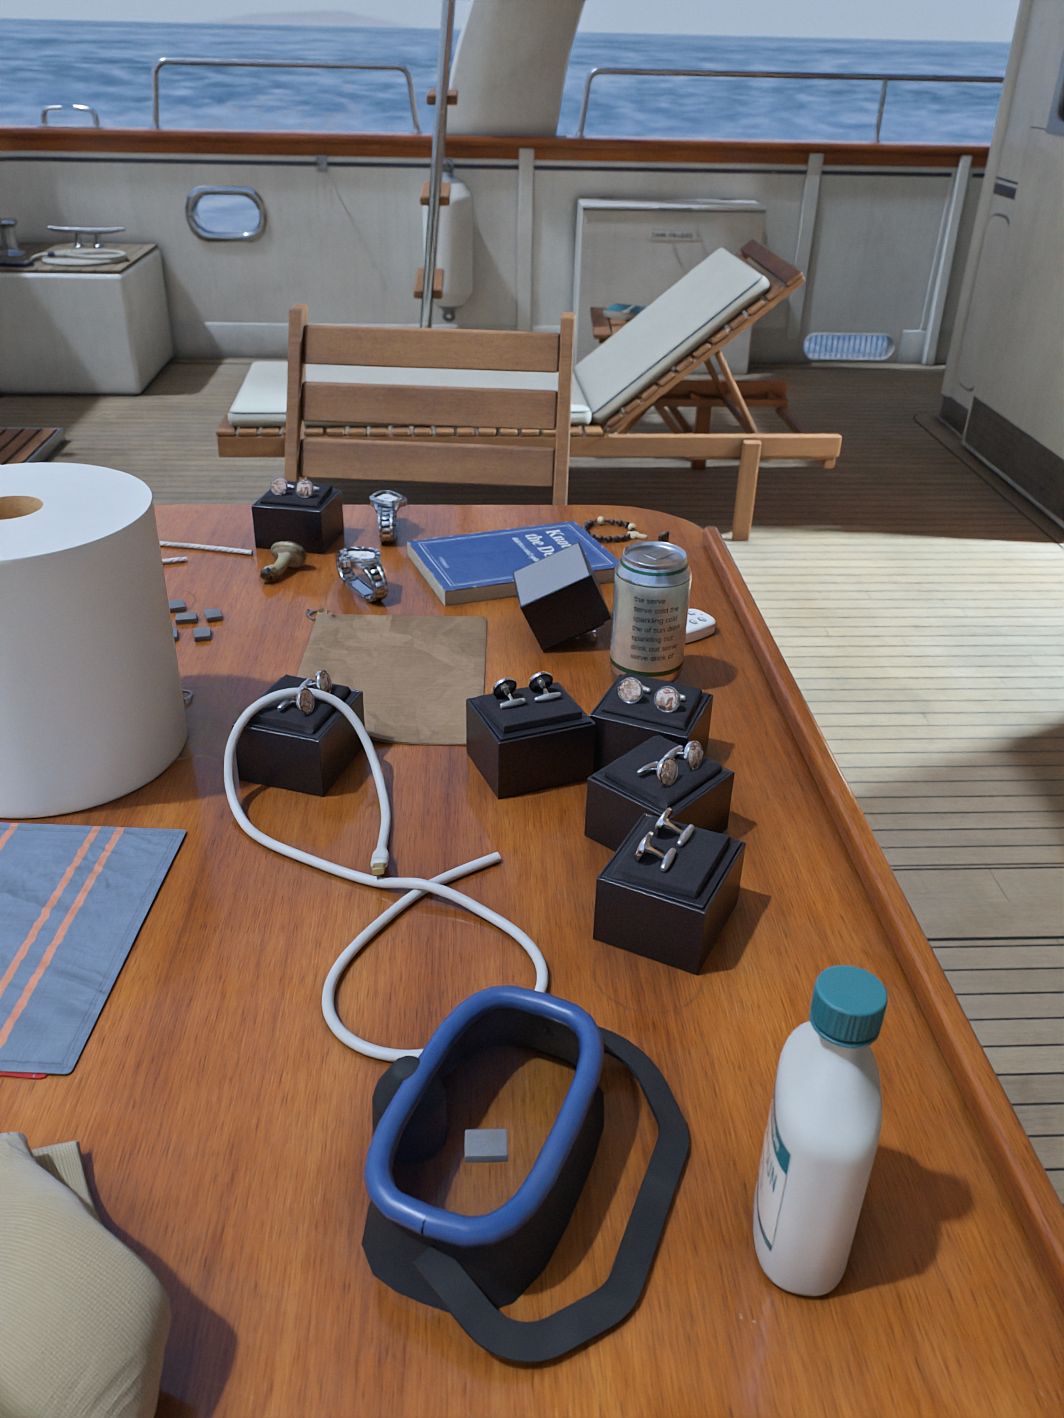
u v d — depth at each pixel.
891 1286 0.542
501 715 0.872
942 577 3.101
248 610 1.152
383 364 1.827
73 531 0.789
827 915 0.770
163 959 0.721
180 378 4.677
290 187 4.655
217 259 4.780
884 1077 0.651
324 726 0.868
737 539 3.286
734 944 0.743
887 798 2.193
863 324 5.043
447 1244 0.518
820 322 5.030
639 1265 0.542
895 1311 0.531
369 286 4.863
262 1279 0.538
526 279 4.871
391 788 0.888
